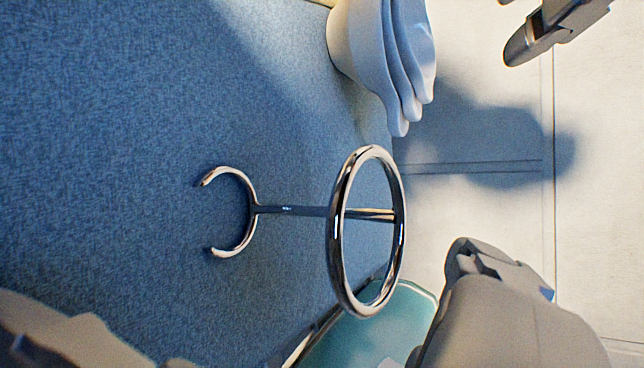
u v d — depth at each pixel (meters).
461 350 0.074
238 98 0.240
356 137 0.368
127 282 0.180
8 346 0.078
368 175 0.389
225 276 0.231
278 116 0.272
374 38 0.272
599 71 0.439
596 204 0.460
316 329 0.337
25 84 0.147
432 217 0.556
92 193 0.167
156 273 0.193
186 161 0.208
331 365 0.302
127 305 0.180
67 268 0.159
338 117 0.340
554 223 0.486
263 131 0.259
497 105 0.494
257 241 0.254
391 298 0.380
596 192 0.458
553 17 0.269
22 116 0.146
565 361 0.074
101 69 0.171
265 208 0.238
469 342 0.076
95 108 0.169
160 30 0.195
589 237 0.469
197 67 0.214
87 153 0.166
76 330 0.083
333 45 0.313
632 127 0.433
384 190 0.421
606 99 0.440
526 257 0.505
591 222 0.465
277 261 0.271
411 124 0.549
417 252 0.575
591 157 0.455
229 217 0.233
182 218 0.206
